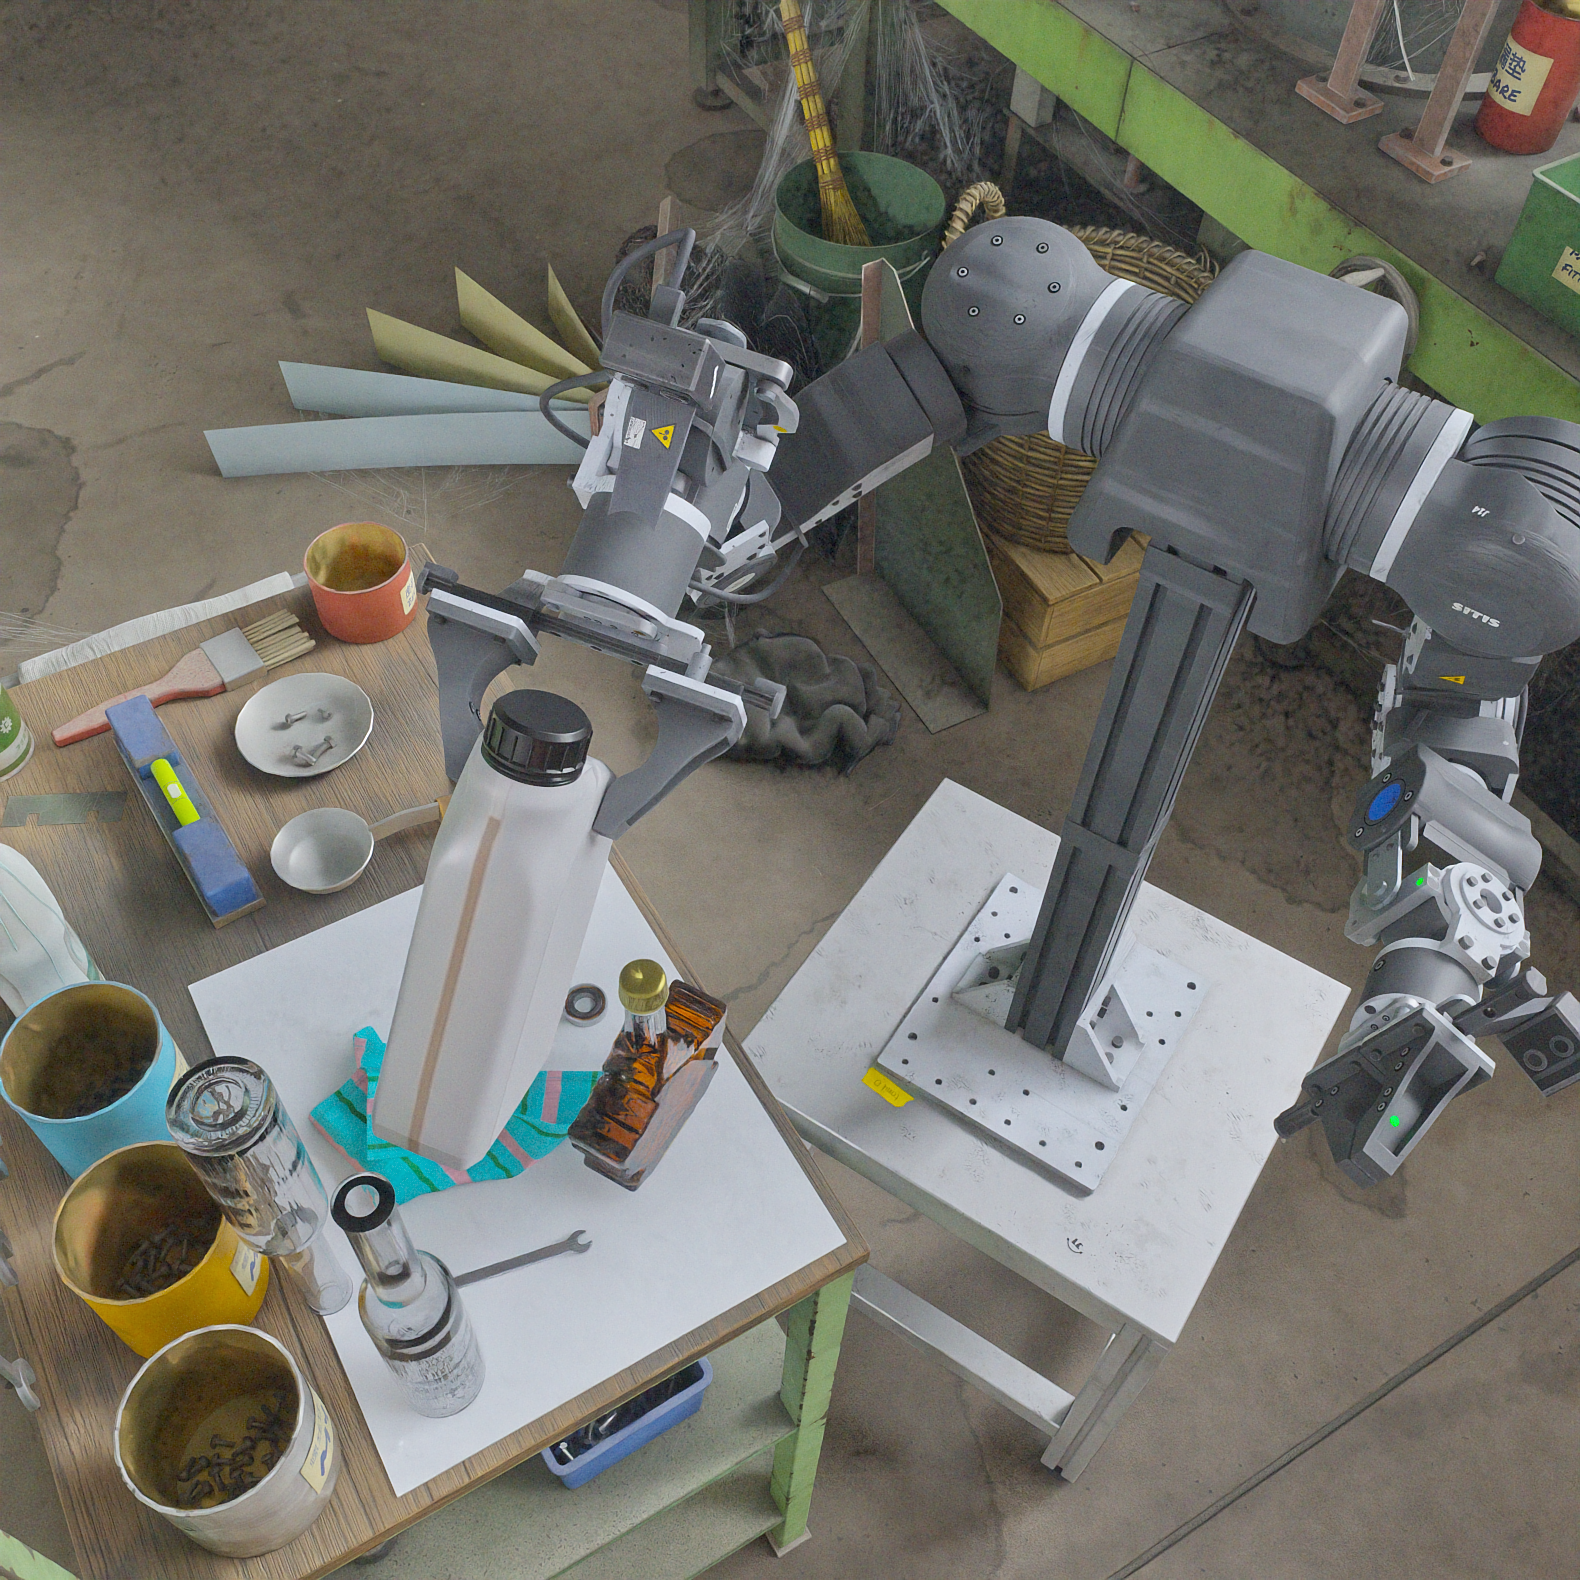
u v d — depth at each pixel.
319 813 1.118
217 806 1.148
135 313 2.794
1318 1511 1.627
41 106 3.204
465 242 2.962
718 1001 0.964
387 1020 1.042
